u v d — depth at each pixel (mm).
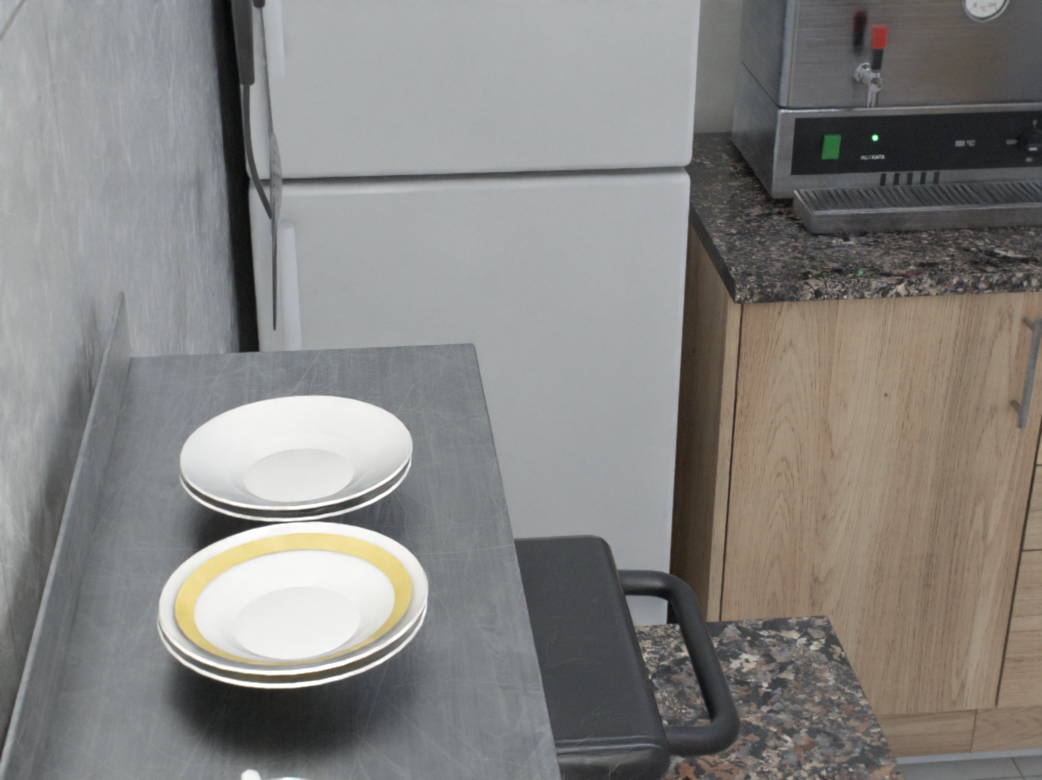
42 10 814
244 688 691
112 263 1016
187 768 646
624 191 2114
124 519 808
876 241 2367
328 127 2034
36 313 760
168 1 1442
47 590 682
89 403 902
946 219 2399
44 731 656
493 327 2178
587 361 2216
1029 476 2470
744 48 2591
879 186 2467
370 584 730
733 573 2488
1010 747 2784
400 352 974
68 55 886
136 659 708
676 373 2241
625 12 2012
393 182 2085
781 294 2246
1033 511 2498
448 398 923
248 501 785
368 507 819
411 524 806
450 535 797
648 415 2263
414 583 718
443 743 661
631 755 1196
